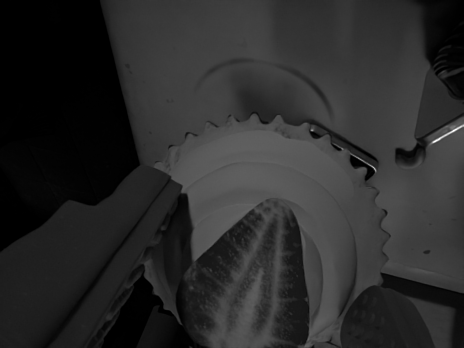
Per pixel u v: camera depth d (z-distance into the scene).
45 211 2.768
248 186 0.098
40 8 1.500
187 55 0.392
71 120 1.943
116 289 0.056
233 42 0.366
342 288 0.104
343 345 0.108
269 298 0.090
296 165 0.104
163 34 0.382
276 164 0.103
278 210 0.094
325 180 0.105
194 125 0.461
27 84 1.839
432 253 0.507
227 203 0.100
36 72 1.763
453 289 0.550
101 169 2.183
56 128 2.025
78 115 1.899
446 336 0.615
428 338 0.091
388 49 0.329
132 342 4.630
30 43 1.560
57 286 0.050
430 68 0.324
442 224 0.463
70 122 1.957
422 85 0.344
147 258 0.078
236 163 0.103
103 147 2.030
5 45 1.641
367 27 0.321
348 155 0.106
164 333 3.313
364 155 0.416
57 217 0.063
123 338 4.160
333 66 0.355
